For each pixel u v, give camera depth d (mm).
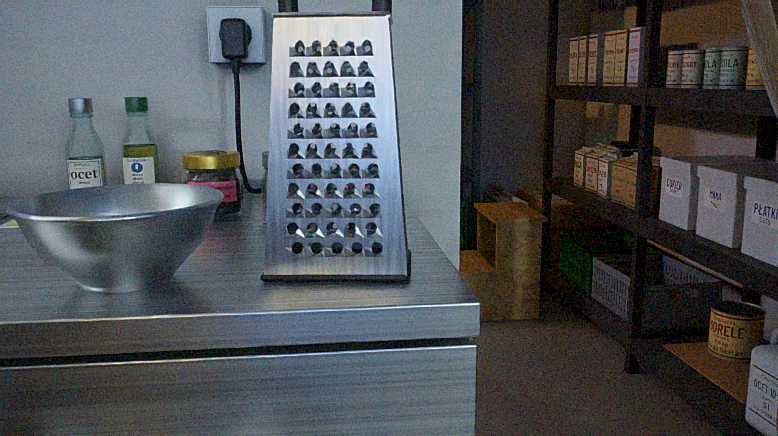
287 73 495
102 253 456
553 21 3105
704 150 2719
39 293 492
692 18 2777
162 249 474
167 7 873
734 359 2172
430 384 473
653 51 2201
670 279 2778
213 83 897
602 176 2677
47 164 895
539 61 3822
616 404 2190
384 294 483
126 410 454
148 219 452
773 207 1697
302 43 548
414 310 461
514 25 3770
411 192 952
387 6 507
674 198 2170
